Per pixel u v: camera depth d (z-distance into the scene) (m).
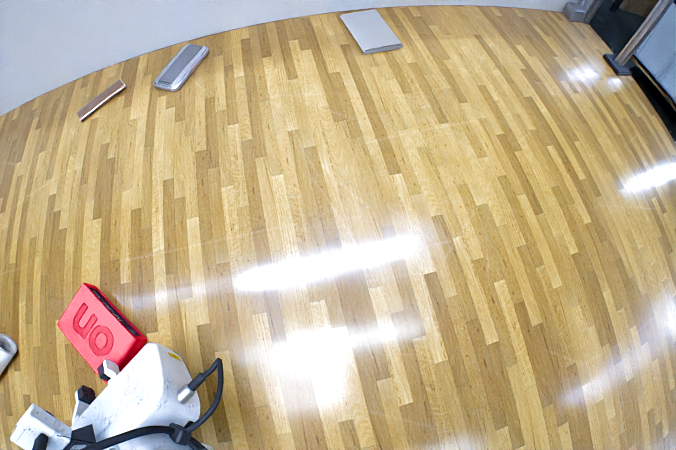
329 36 0.510
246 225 0.379
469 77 0.475
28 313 0.329
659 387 0.280
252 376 0.314
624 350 0.307
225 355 0.322
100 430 0.194
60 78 0.477
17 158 0.429
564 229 0.374
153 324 0.333
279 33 0.515
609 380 0.295
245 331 0.332
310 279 0.354
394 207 0.387
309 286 0.351
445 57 0.493
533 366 0.311
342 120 0.437
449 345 0.325
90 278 0.351
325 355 0.323
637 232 0.371
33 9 0.332
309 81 0.467
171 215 0.384
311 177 0.403
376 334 0.331
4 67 0.390
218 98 0.457
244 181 0.401
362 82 0.466
